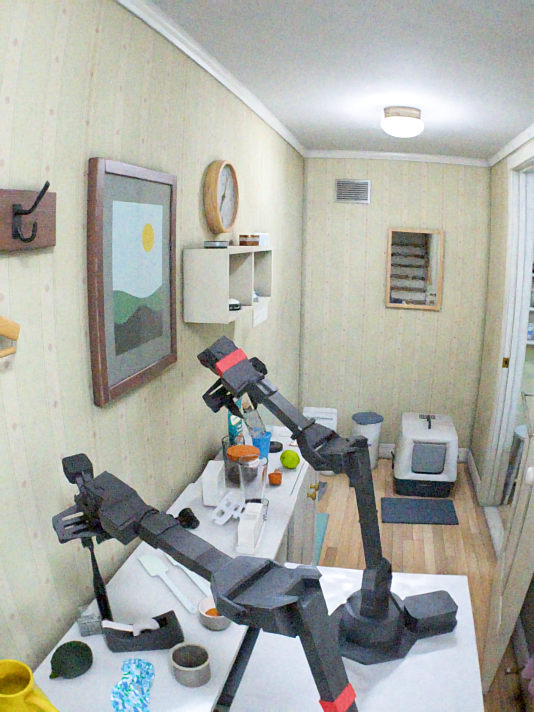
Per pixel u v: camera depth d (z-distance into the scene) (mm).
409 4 1005
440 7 994
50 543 888
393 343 3564
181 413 1569
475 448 3416
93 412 1057
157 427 1396
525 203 2552
